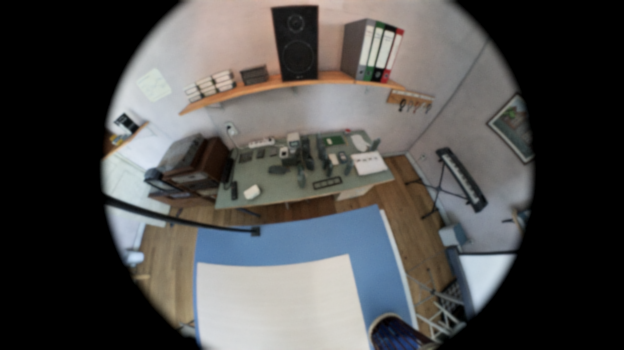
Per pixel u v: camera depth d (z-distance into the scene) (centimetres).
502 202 48.5
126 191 56.7
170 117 58.3
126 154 54.8
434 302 62.6
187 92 42.3
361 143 110.0
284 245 53.7
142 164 77.3
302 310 34.6
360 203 148.4
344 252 52.0
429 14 29.8
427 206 140.3
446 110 104.3
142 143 59.3
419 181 166.7
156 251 79.9
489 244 53.9
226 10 24.9
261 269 45.2
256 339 22.9
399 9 32.2
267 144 107.2
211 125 81.0
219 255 46.3
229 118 82.0
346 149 105.8
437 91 86.8
